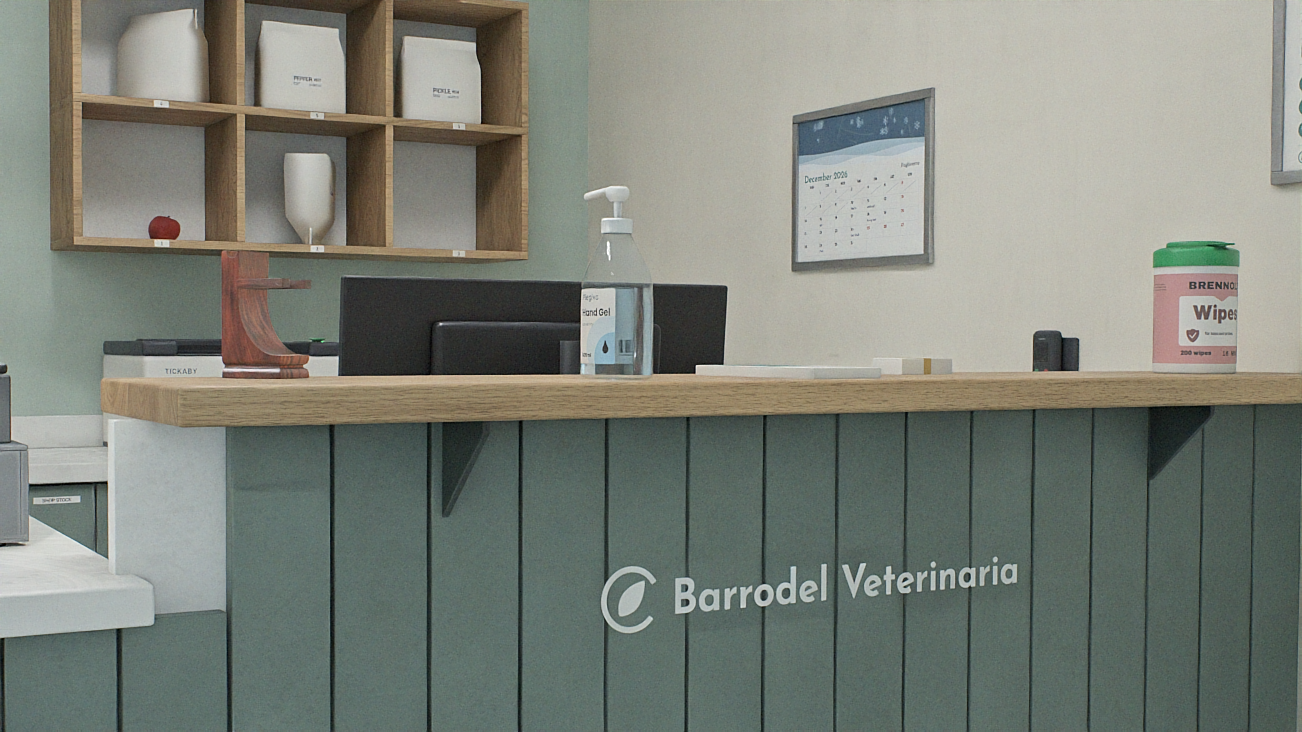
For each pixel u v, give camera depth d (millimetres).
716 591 1814
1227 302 2161
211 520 1553
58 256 3553
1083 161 2684
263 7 3752
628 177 4010
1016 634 2039
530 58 4102
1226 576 2226
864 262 3176
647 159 3928
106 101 3331
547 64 4126
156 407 1450
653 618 1775
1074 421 2077
